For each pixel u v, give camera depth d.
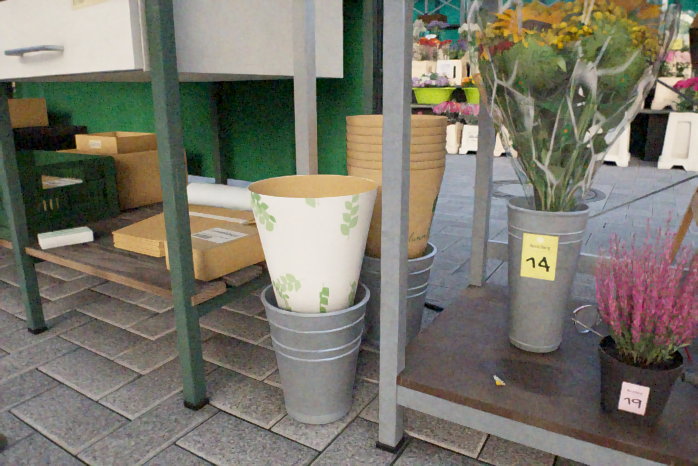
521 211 0.758
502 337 0.869
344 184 0.904
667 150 3.737
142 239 1.072
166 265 1.028
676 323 0.569
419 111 5.170
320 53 1.135
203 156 1.753
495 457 0.779
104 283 1.510
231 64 0.908
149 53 0.750
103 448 0.796
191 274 0.847
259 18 0.953
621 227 2.125
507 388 0.717
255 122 1.601
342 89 1.416
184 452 0.792
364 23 1.258
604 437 0.611
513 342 0.838
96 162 1.339
